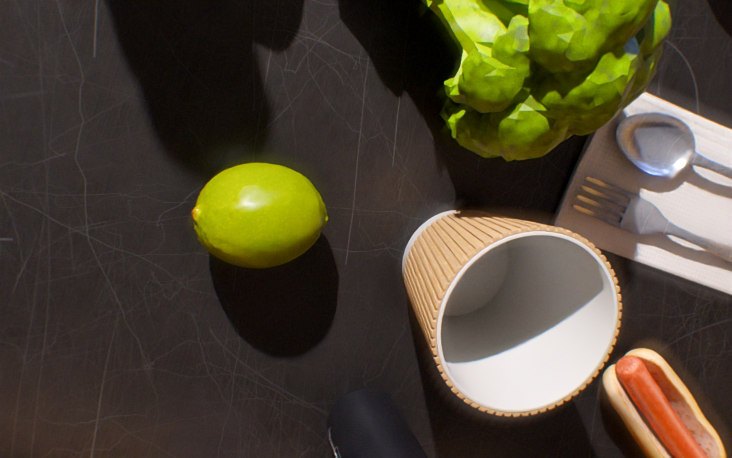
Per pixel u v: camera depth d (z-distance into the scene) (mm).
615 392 523
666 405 532
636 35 371
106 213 448
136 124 440
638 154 513
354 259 490
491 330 490
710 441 554
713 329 569
